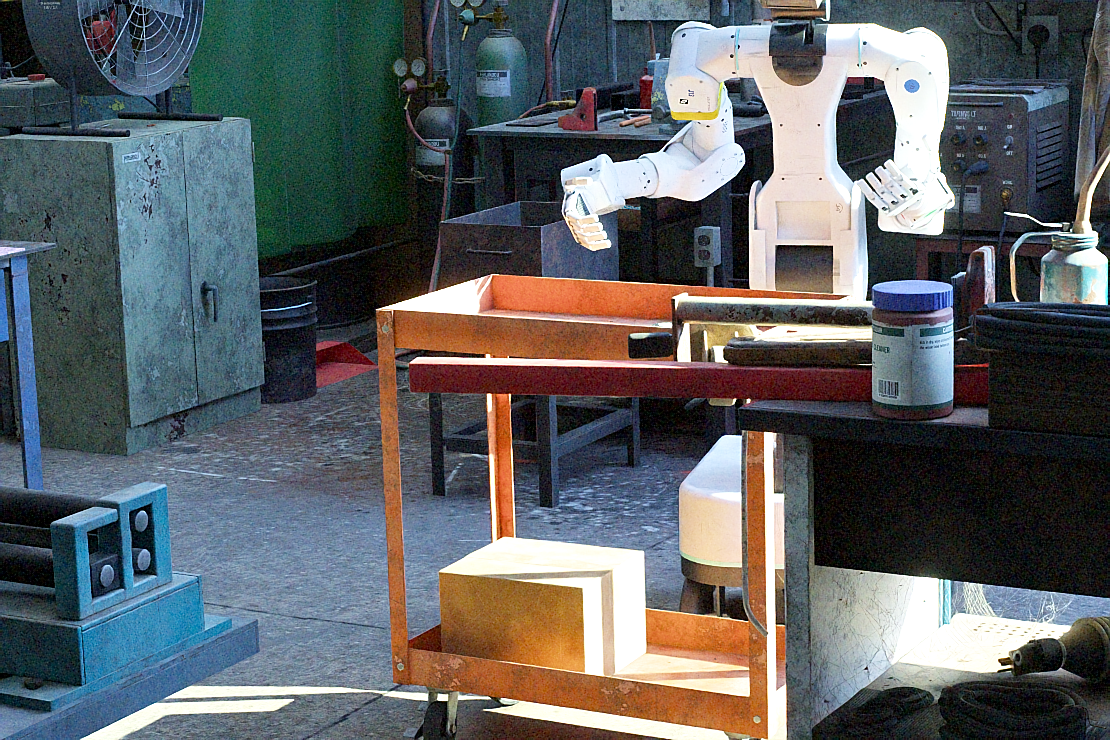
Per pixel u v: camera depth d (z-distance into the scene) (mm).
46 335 7174
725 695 4293
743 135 6780
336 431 7346
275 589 5735
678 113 5001
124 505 2272
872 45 4788
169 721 4855
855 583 3175
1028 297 8206
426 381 3056
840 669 3150
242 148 7466
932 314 2807
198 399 7354
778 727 4312
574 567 4608
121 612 2263
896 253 8401
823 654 3096
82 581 2226
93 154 6966
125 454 7116
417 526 6250
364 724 4805
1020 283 8209
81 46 7003
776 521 4920
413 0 9125
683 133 5169
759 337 3004
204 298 7352
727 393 2969
